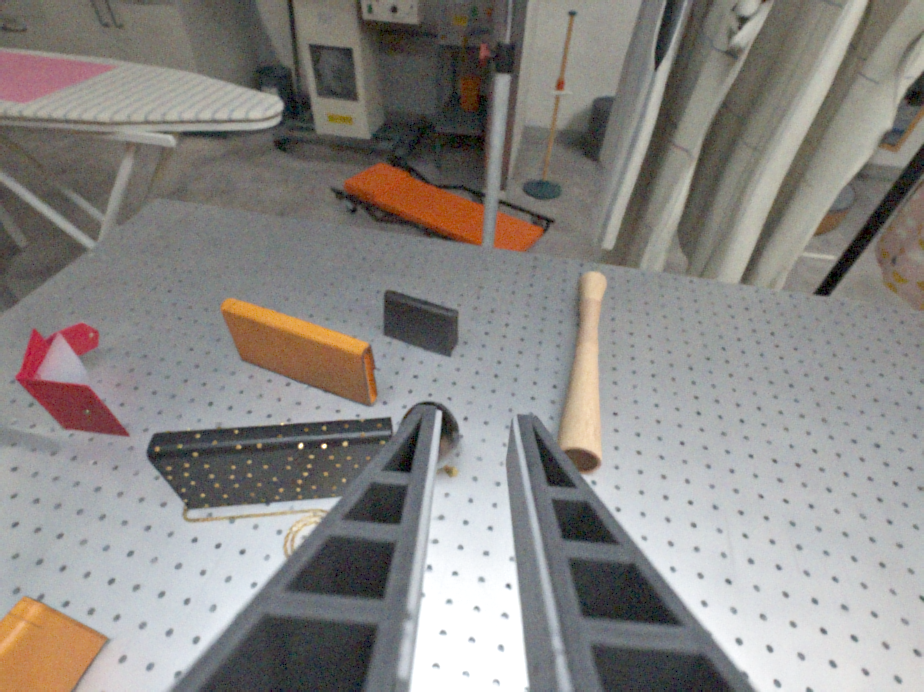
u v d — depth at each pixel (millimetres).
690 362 647
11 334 645
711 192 1041
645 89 729
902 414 595
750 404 599
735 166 903
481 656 401
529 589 61
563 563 56
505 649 405
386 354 640
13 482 497
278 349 567
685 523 488
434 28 2767
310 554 54
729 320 710
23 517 471
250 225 849
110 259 767
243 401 578
